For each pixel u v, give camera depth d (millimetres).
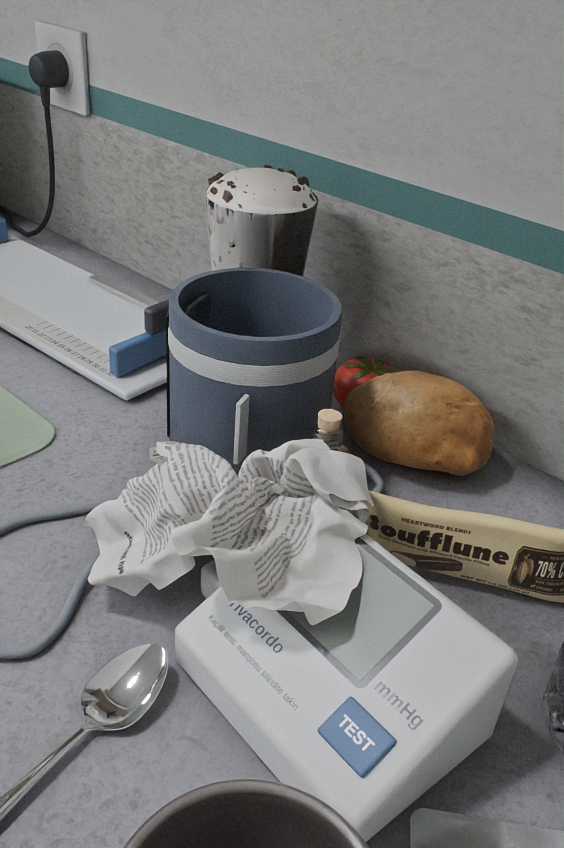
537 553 495
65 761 403
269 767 403
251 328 645
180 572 456
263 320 641
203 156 781
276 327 641
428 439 592
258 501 474
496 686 387
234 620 439
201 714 432
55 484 588
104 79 839
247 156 741
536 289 594
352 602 427
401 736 376
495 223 597
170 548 452
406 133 620
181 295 580
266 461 494
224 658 425
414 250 655
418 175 626
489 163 583
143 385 689
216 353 530
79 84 856
